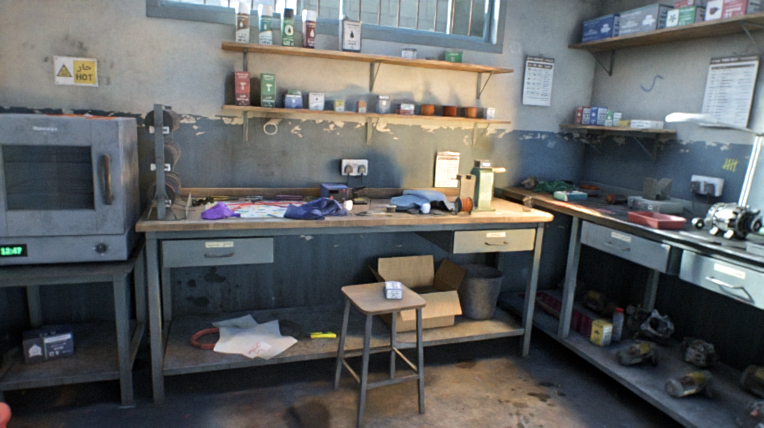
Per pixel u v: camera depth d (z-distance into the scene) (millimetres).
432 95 2837
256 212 2202
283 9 2369
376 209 2430
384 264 2732
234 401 2129
